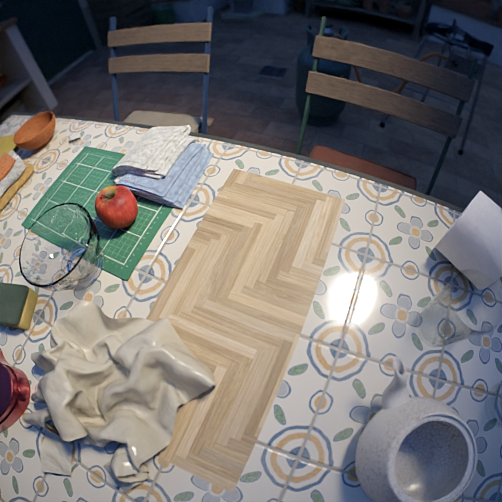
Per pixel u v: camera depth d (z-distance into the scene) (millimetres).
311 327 349
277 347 339
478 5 1912
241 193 456
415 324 339
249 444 284
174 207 452
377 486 203
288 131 1630
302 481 259
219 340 347
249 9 2704
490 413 268
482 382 289
